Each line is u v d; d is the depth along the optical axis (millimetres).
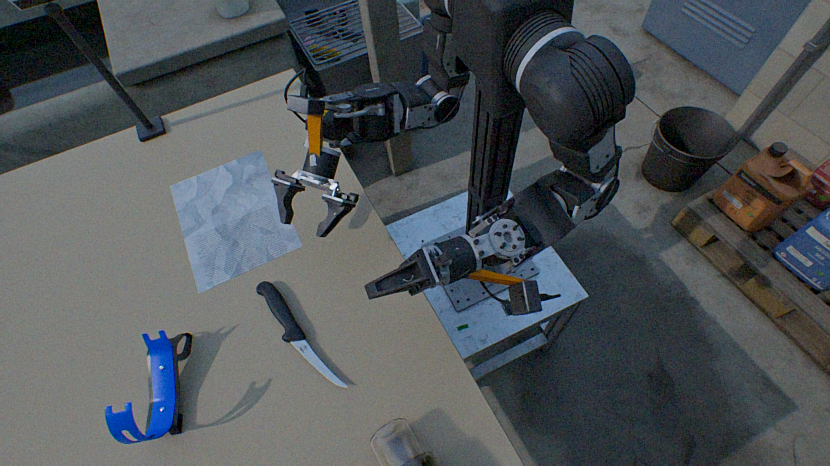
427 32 735
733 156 1912
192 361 745
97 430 695
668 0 2188
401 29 1814
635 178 1882
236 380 724
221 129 1044
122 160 1008
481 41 565
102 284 837
